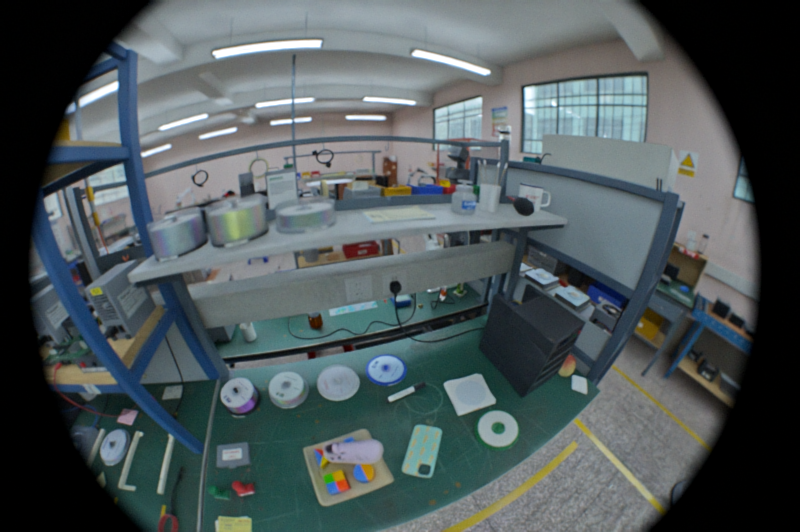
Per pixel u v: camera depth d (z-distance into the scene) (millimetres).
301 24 1632
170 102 2489
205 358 595
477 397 627
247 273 3099
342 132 7209
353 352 835
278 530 265
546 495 704
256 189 5142
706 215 901
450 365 774
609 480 638
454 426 555
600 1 559
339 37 1942
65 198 244
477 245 947
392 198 644
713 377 673
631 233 478
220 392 591
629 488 538
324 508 336
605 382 1292
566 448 925
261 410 566
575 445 923
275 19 1413
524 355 604
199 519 225
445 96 4457
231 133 5765
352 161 7815
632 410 986
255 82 3060
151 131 2836
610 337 576
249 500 312
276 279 677
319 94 4055
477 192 916
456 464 447
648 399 1005
